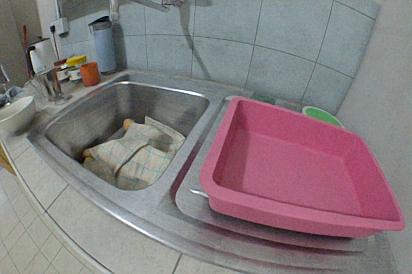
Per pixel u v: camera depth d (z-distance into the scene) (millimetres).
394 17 160
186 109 490
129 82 503
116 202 181
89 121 424
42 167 197
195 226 172
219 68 516
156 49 538
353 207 180
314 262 131
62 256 596
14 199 736
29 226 642
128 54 587
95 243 136
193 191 217
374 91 269
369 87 290
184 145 280
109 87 471
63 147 341
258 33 401
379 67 244
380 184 149
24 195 805
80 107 379
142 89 500
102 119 476
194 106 474
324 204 189
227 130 202
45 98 405
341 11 259
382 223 95
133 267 126
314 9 293
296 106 457
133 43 547
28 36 712
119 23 500
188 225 172
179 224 172
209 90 476
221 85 527
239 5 364
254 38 415
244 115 295
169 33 484
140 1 267
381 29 213
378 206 138
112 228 156
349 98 393
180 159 253
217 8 388
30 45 400
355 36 281
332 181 224
